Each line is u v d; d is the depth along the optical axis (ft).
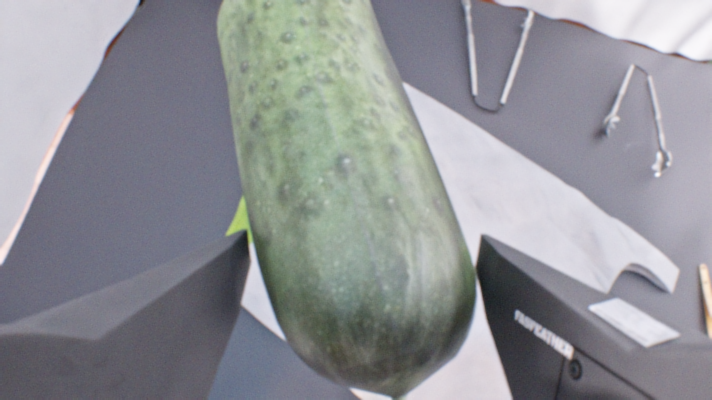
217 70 1.808
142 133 1.651
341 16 0.330
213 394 1.191
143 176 1.554
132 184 1.537
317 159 0.267
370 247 0.240
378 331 0.226
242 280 0.298
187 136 1.641
